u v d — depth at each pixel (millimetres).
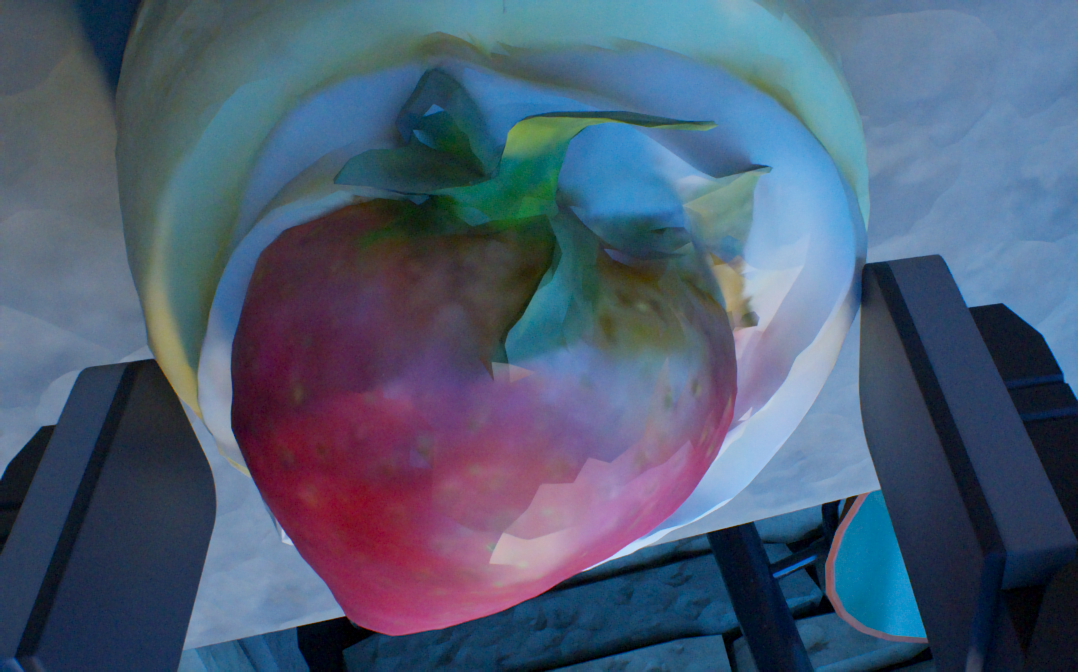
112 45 124
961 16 144
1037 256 178
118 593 97
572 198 88
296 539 93
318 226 84
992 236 173
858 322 180
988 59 149
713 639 791
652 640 807
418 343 77
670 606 819
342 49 88
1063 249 178
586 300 82
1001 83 153
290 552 190
